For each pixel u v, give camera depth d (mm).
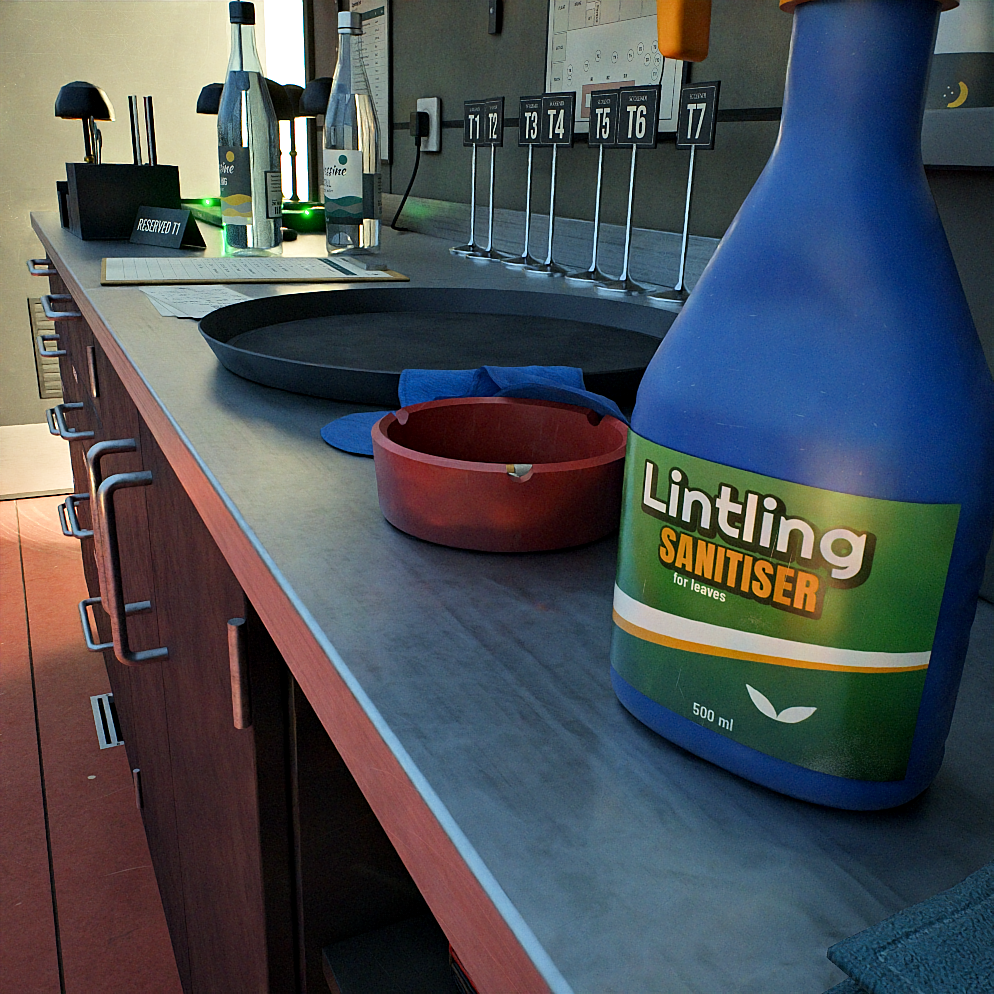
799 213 189
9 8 2599
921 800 217
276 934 560
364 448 454
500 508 335
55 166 2760
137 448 848
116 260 1137
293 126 1909
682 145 946
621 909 183
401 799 228
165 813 1047
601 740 236
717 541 208
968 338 188
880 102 182
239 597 495
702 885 190
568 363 647
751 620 207
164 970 1312
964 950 161
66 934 1366
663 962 171
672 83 1055
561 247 1289
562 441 417
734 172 994
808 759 207
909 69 181
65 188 1584
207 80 2850
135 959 1328
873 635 194
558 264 1181
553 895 186
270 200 1251
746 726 214
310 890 547
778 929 179
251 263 1151
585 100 1209
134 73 2767
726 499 204
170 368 615
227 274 1044
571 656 275
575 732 239
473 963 198
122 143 2811
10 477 2974
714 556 210
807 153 188
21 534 2749
